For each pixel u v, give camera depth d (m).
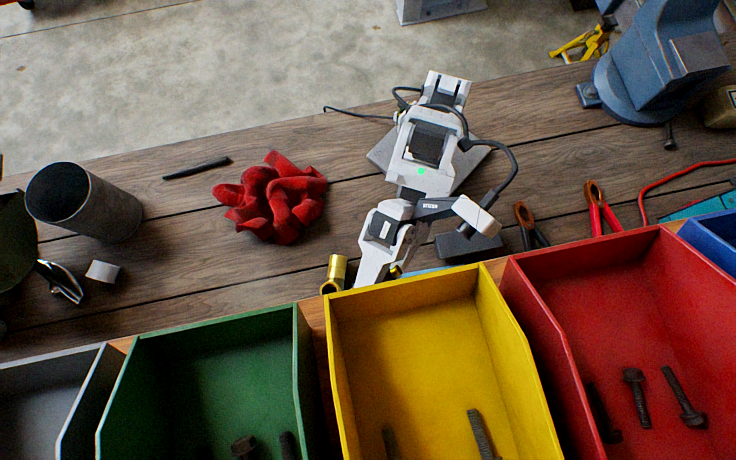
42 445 0.262
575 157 0.722
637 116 0.719
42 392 0.271
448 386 0.264
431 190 0.352
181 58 1.882
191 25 1.932
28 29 1.955
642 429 0.254
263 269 0.683
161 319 0.666
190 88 1.836
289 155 0.740
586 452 0.201
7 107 1.838
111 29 1.940
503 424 0.257
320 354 0.276
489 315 0.251
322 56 1.861
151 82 1.851
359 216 0.704
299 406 0.198
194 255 0.694
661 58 0.631
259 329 0.263
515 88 0.764
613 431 0.246
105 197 0.622
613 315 0.273
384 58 1.848
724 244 0.234
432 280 0.254
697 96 0.748
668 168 0.711
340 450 0.259
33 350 0.658
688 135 0.727
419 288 0.259
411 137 0.352
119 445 0.209
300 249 0.691
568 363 0.201
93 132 1.788
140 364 0.242
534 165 0.720
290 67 1.850
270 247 0.694
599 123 0.739
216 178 0.732
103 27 1.945
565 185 0.708
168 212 0.717
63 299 0.680
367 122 0.754
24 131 1.800
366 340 0.273
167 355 0.268
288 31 1.906
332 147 0.742
